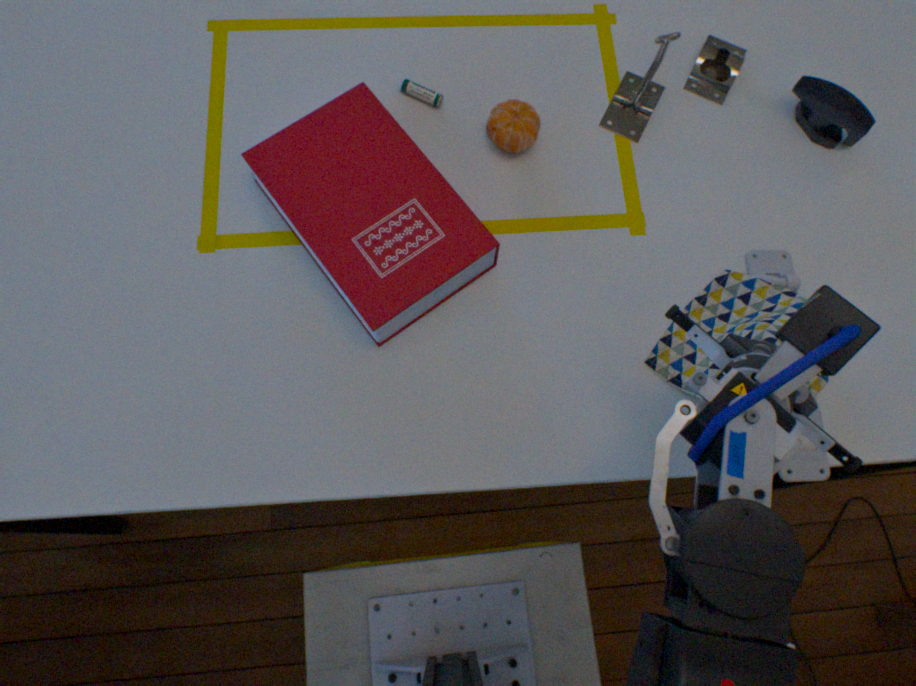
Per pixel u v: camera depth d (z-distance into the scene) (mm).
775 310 662
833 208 733
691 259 709
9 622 1244
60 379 651
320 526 1336
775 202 733
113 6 795
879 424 658
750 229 722
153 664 1229
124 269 689
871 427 656
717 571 361
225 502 619
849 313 405
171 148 736
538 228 716
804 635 1272
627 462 640
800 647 1265
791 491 1357
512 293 692
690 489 1353
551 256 706
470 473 633
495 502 1336
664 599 427
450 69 778
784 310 653
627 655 1254
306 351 667
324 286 689
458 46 788
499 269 700
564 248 709
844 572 1310
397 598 828
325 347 668
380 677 794
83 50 774
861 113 719
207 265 693
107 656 1231
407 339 673
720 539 362
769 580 357
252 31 788
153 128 743
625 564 1305
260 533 1306
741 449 382
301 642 1247
